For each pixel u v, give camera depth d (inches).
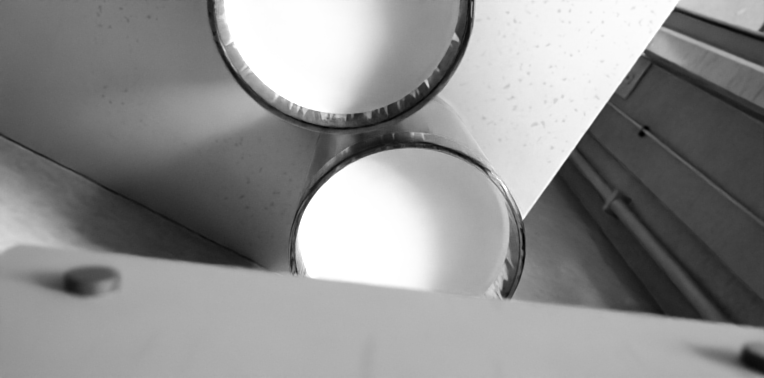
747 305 25.36
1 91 13.15
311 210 10.59
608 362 3.23
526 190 14.14
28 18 12.74
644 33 13.19
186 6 12.76
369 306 3.57
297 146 13.69
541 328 3.54
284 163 13.79
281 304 3.47
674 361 3.32
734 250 26.10
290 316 3.34
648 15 13.09
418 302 3.70
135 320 3.11
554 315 3.74
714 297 27.00
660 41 31.64
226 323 3.18
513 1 12.92
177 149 13.63
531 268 24.37
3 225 11.32
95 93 13.22
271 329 3.17
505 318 3.62
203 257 13.70
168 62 13.08
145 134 13.51
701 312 26.06
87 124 13.41
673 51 30.14
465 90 13.44
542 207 33.28
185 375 2.68
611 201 35.22
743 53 33.04
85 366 2.67
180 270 3.78
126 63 13.06
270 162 13.78
